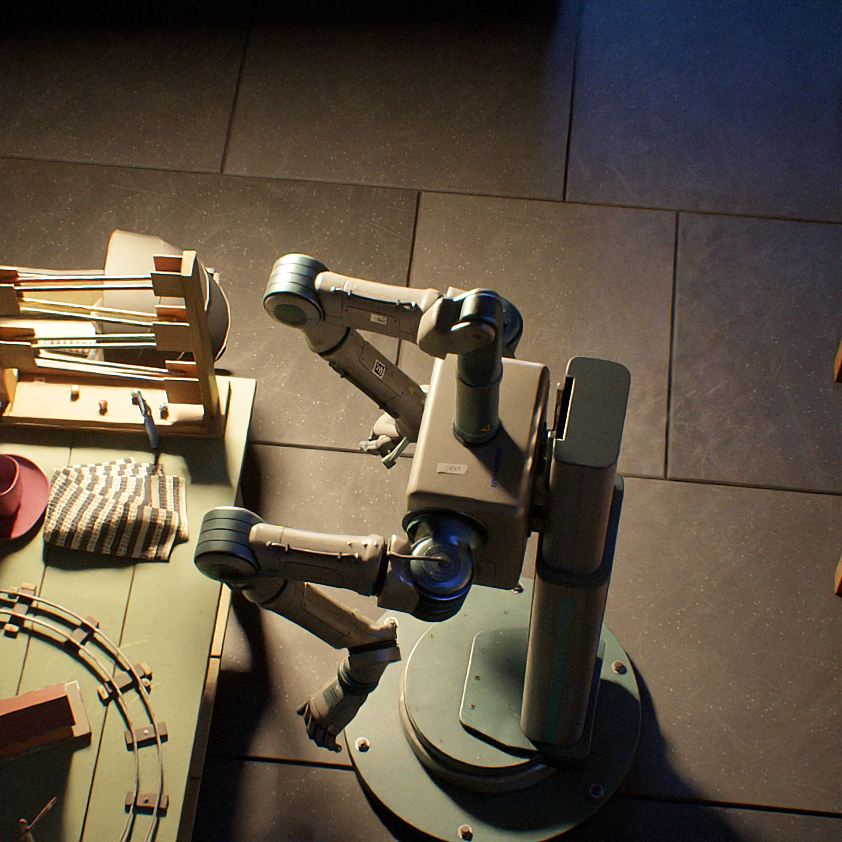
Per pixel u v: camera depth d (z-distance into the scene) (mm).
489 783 3563
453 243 4285
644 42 4569
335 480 3990
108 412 3328
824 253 4261
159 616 3151
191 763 3034
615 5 4628
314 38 4586
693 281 4228
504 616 3675
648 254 4265
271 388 4103
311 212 4332
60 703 2980
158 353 3582
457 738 3554
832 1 4627
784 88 4495
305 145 4426
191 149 4423
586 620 3104
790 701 3737
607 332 4164
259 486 3984
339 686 3126
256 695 3755
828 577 3868
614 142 4421
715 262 4252
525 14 4617
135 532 3196
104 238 4302
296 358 4139
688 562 3888
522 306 4200
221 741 3708
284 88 4511
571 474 2767
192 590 3174
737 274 4236
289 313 3040
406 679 3613
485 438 2851
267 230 4308
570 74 4523
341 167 4393
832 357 4127
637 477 3996
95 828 2974
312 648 3803
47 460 3298
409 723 3613
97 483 3231
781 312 4185
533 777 3578
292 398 4090
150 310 3555
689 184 4360
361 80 4520
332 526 3937
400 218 4321
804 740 3697
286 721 3727
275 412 4073
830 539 3910
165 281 3006
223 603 3612
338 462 4011
